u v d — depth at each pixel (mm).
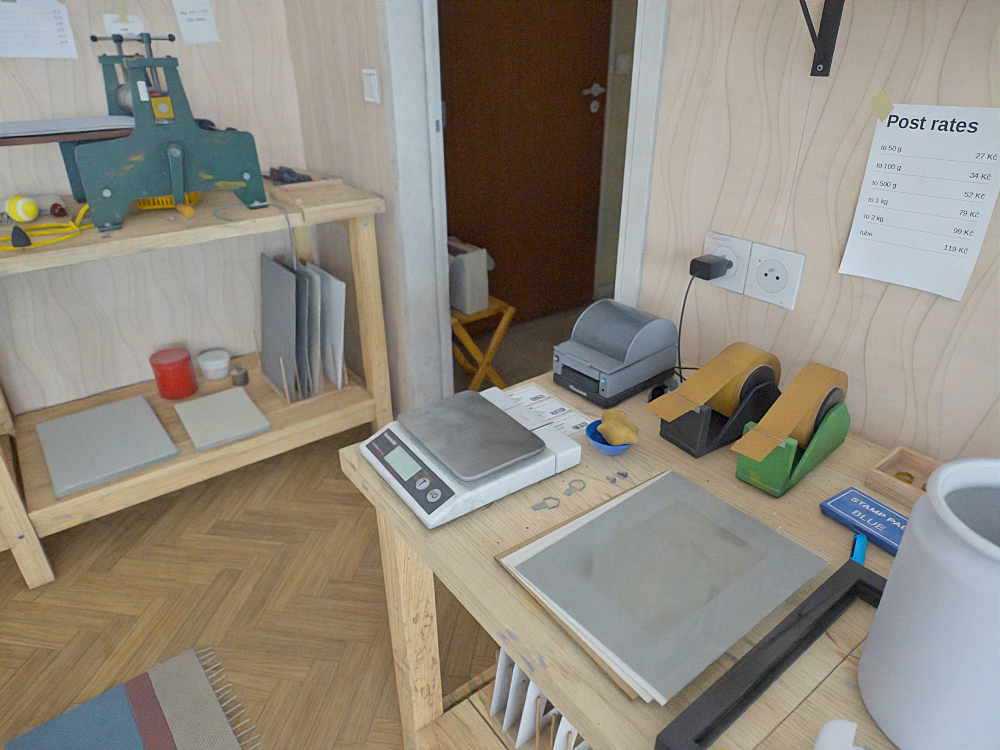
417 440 859
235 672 1462
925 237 788
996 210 726
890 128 788
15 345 1990
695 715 524
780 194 924
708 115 980
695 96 989
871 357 885
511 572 682
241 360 2377
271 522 1913
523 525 759
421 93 1721
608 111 3061
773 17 862
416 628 1023
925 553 458
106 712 1370
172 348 2159
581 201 3149
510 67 2639
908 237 803
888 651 508
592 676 580
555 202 3051
